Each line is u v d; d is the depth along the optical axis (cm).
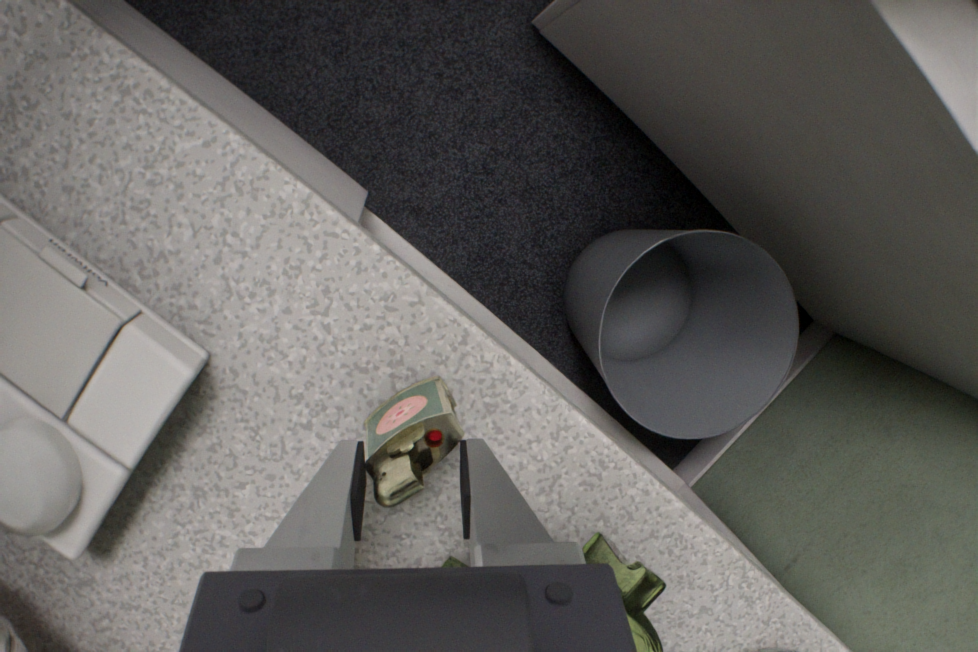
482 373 28.7
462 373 28.5
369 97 96.1
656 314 120.7
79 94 20.3
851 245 83.5
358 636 13.5
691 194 113.5
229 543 29.0
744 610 36.8
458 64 96.9
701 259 110.7
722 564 35.2
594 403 113.7
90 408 22.6
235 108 48.2
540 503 31.6
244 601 15.7
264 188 23.7
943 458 90.8
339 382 27.5
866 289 92.3
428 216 106.0
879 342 106.7
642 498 32.7
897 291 84.0
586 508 32.3
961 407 92.8
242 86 90.5
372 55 93.4
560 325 118.2
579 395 112.6
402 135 99.8
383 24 91.6
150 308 24.4
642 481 32.3
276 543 19.4
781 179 82.6
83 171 21.5
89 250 22.8
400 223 105.5
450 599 14.3
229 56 88.0
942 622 78.4
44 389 21.8
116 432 23.2
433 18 92.9
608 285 90.1
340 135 97.6
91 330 21.5
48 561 27.2
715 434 99.0
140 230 23.1
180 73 40.1
